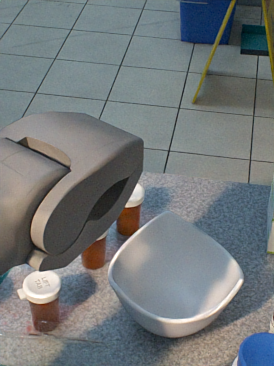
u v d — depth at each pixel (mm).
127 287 739
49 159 450
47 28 3316
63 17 3415
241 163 2493
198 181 947
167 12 3487
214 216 890
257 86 2926
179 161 2495
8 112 2727
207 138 2613
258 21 3425
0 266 412
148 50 3162
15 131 472
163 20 3413
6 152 442
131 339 731
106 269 811
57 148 458
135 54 3129
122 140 480
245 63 3083
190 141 2595
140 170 511
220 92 2881
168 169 2456
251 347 612
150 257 767
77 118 503
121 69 3018
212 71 3020
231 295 673
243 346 612
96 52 3136
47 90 2865
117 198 485
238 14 3485
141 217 886
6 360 707
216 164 2485
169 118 2717
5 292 780
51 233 428
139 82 2932
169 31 3319
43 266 435
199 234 758
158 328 682
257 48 3189
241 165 2483
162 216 757
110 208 479
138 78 2959
